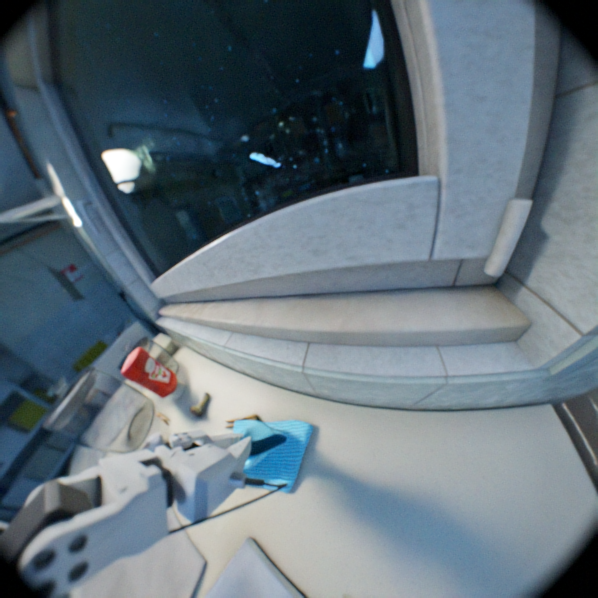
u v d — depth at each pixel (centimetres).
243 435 12.4
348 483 9.8
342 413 17.2
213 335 24.7
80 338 72.9
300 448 14.0
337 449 13.5
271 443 15.2
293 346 16.9
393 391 10.9
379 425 13.9
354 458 11.9
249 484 5.8
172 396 26.4
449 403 9.5
